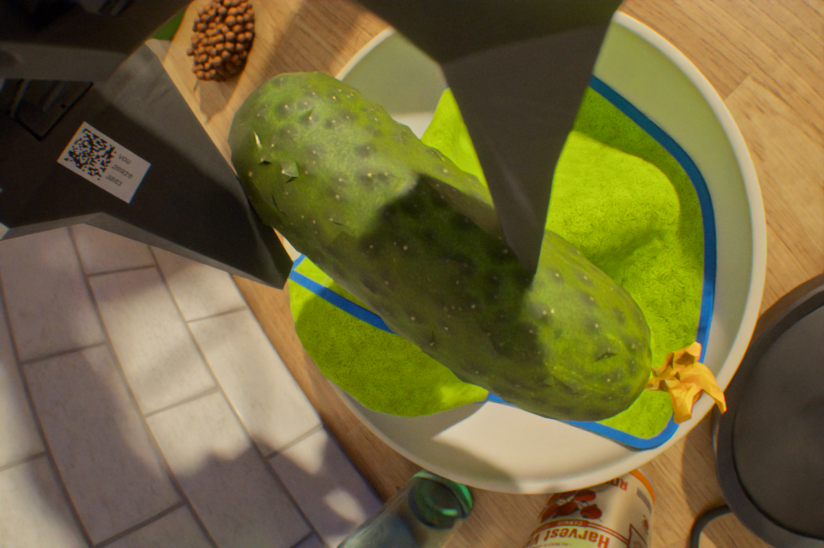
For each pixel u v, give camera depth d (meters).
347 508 0.331
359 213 0.089
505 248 0.085
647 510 0.200
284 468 0.323
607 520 0.181
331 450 0.365
